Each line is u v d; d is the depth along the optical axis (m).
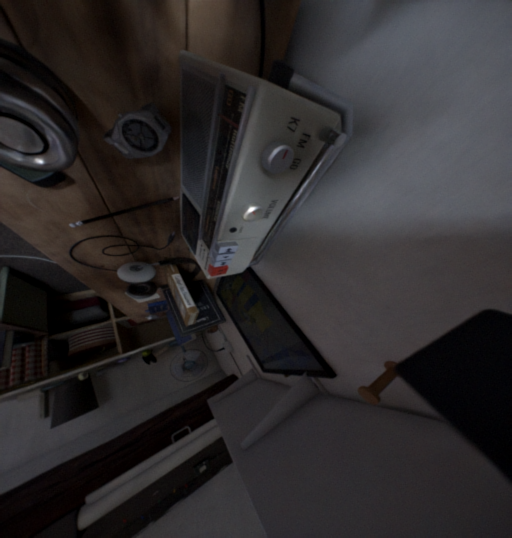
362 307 0.243
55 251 0.321
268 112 0.117
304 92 0.141
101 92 0.176
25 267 1.036
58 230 0.288
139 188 0.276
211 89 0.142
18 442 1.099
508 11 0.103
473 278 0.149
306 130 0.139
